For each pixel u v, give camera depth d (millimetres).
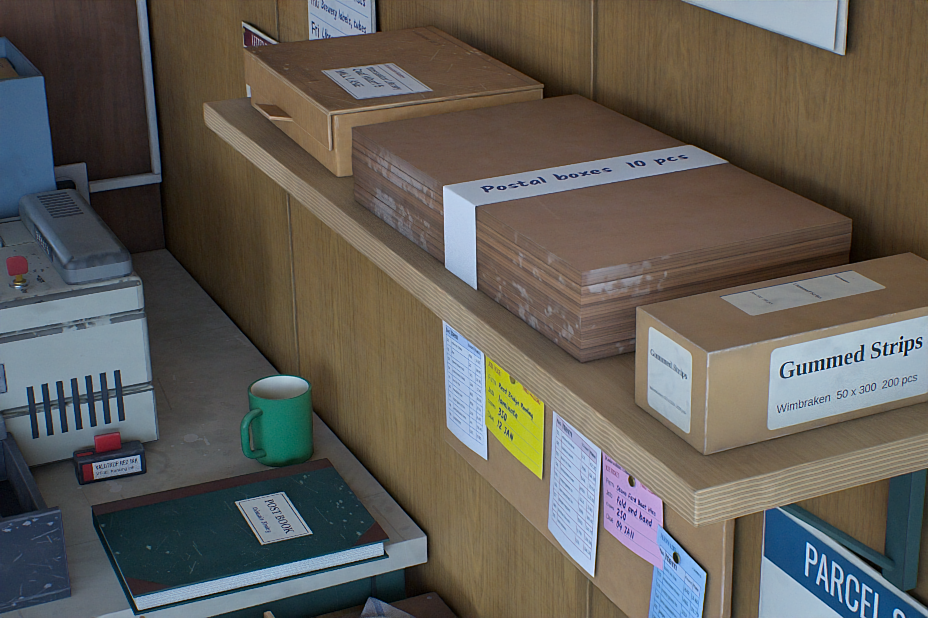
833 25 1101
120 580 1891
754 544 1326
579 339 1030
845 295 967
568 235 1071
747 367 909
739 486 891
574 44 1451
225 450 2190
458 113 1340
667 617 1431
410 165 1217
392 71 1480
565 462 1567
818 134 1156
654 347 946
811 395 936
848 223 1089
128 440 2175
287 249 2282
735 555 1356
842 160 1137
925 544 1127
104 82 2761
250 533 1935
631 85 1376
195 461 2163
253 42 2242
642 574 1472
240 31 2321
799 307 952
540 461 1618
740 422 920
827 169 1154
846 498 1201
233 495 2020
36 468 2154
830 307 951
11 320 2058
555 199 1138
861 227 1131
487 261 1126
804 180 1181
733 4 1197
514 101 1427
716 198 1133
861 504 1186
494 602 1839
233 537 1928
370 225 1277
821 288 978
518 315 1101
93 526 2012
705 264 1048
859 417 956
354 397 2149
